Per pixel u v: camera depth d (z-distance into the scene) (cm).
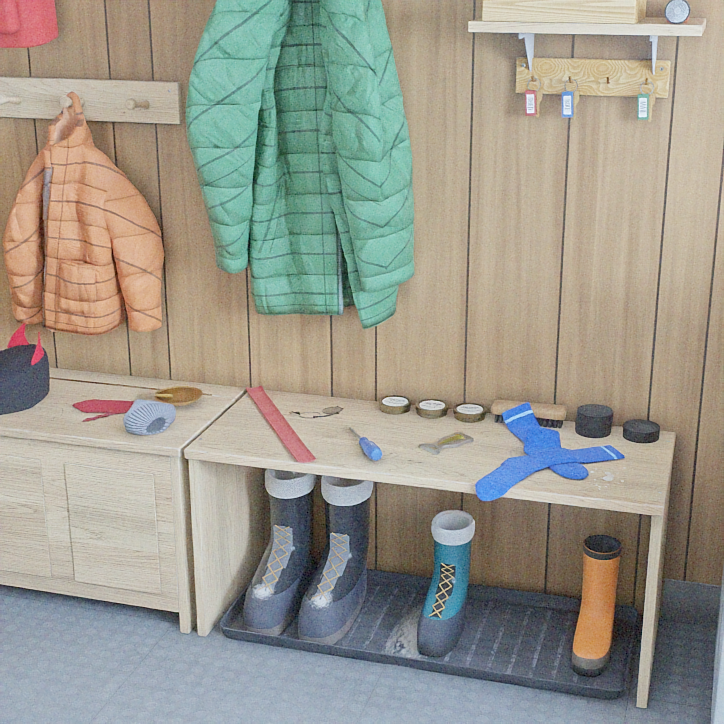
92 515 267.9
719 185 243.4
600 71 242.0
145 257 276.4
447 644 260.6
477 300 265.5
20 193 274.3
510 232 258.6
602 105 245.0
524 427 262.4
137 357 294.6
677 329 255.0
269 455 251.1
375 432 262.5
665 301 253.8
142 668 258.2
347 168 238.7
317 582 271.2
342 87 233.4
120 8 267.7
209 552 267.2
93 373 298.6
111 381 293.2
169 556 265.8
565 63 243.4
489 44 247.6
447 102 253.7
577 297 258.9
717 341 253.4
